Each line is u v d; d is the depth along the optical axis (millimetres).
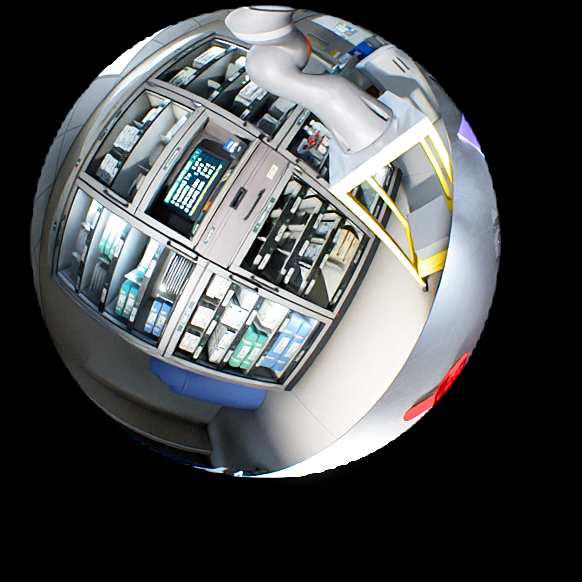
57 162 830
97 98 881
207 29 1169
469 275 125
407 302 876
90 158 627
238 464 809
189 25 883
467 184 153
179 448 1013
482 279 98
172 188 952
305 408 997
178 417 1645
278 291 973
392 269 1092
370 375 809
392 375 689
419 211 755
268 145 927
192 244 861
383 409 131
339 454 107
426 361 129
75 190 618
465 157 154
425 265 699
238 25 164
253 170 910
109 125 633
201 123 801
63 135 672
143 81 631
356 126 421
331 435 668
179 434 1318
